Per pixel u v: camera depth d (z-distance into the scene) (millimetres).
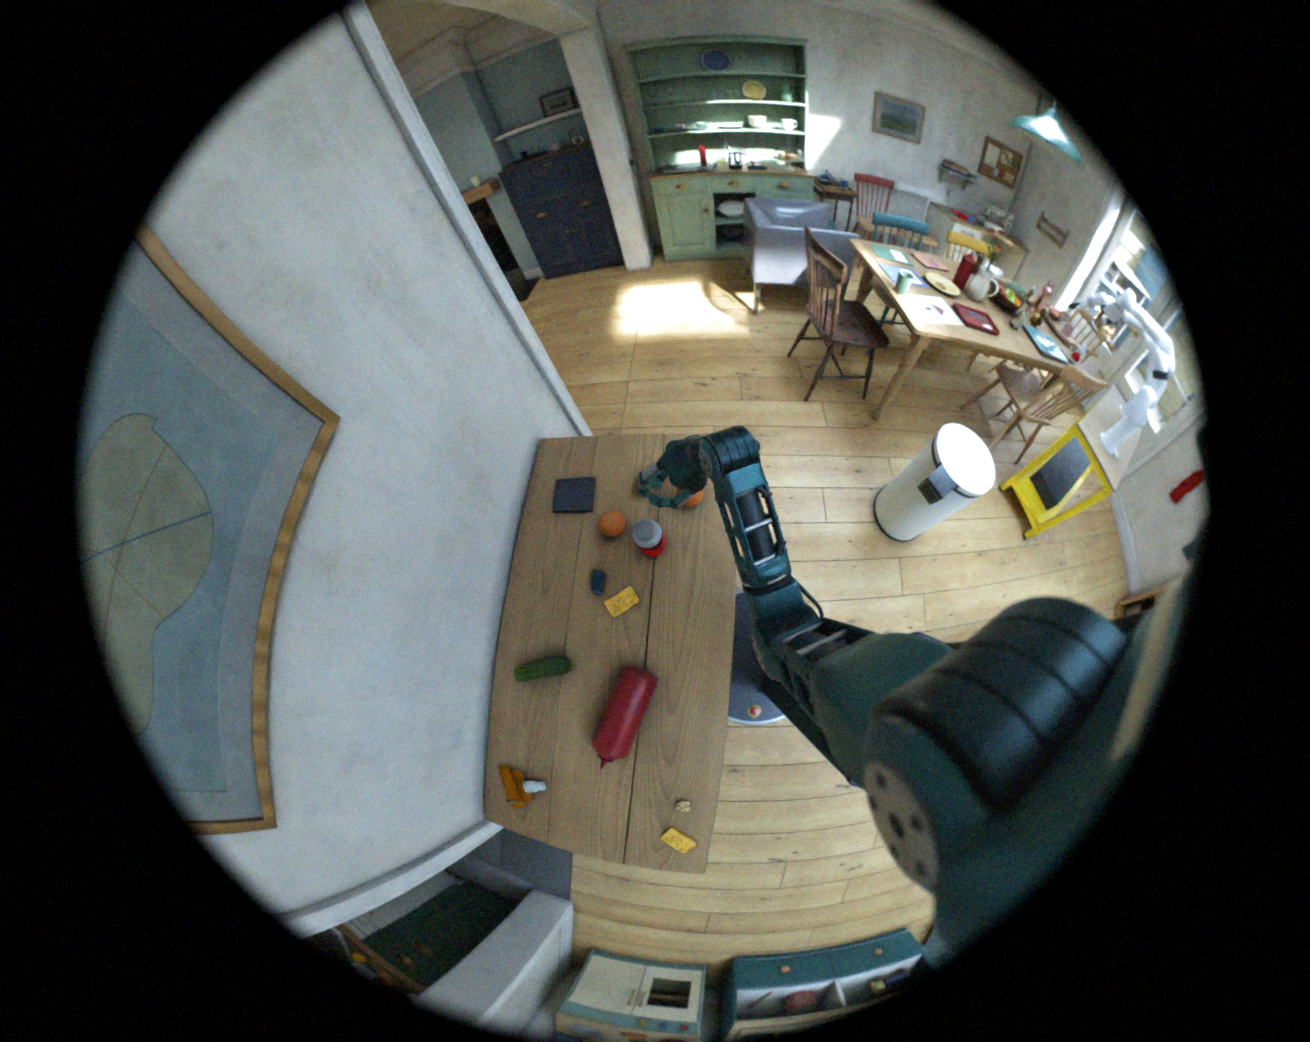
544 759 561
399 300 418
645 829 456
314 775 191
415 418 501
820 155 1677
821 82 1013
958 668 69
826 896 560
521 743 584
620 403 1970
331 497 337
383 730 350
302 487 277
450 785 451
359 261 315
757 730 1092
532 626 709
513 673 665
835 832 759
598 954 498
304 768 182
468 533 656
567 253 2695
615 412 1945
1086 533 869
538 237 2518
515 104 1430
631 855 424
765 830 852
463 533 639
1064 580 854
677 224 2319
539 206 2200
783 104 1307
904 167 1447
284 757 161
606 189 1964
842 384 1740
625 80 1299
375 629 392
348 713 297
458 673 572
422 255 440
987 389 1230
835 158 1655
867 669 149
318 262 245
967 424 1444
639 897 743
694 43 916
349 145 189
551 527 814
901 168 1471
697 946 512
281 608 238
